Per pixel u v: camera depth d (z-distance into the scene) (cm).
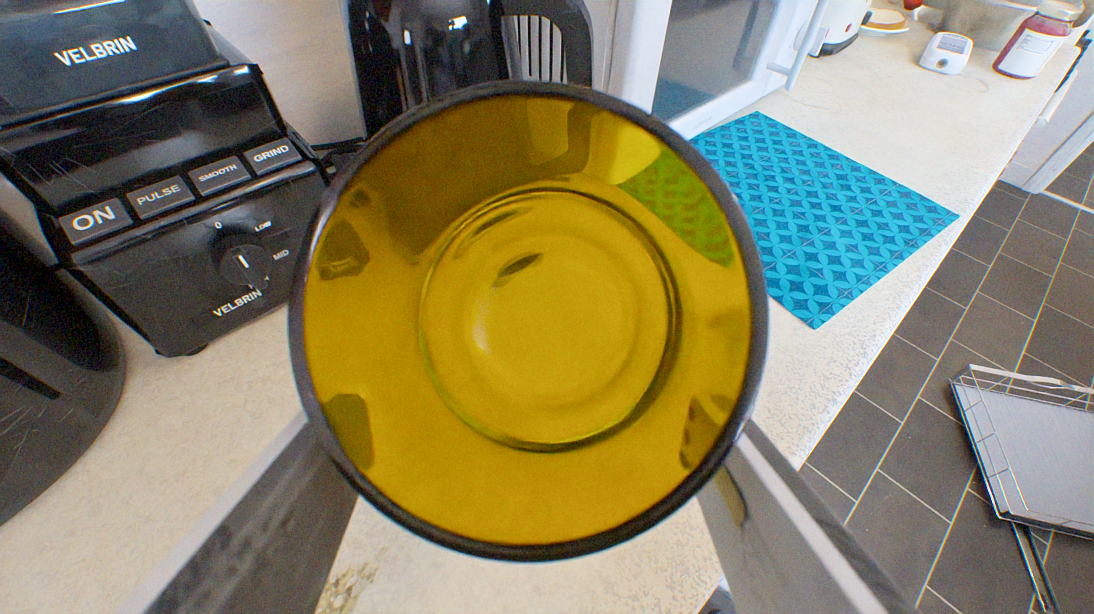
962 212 52.2
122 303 30.6
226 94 31.2
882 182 55.5
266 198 33.6
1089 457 124.4
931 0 121.1
